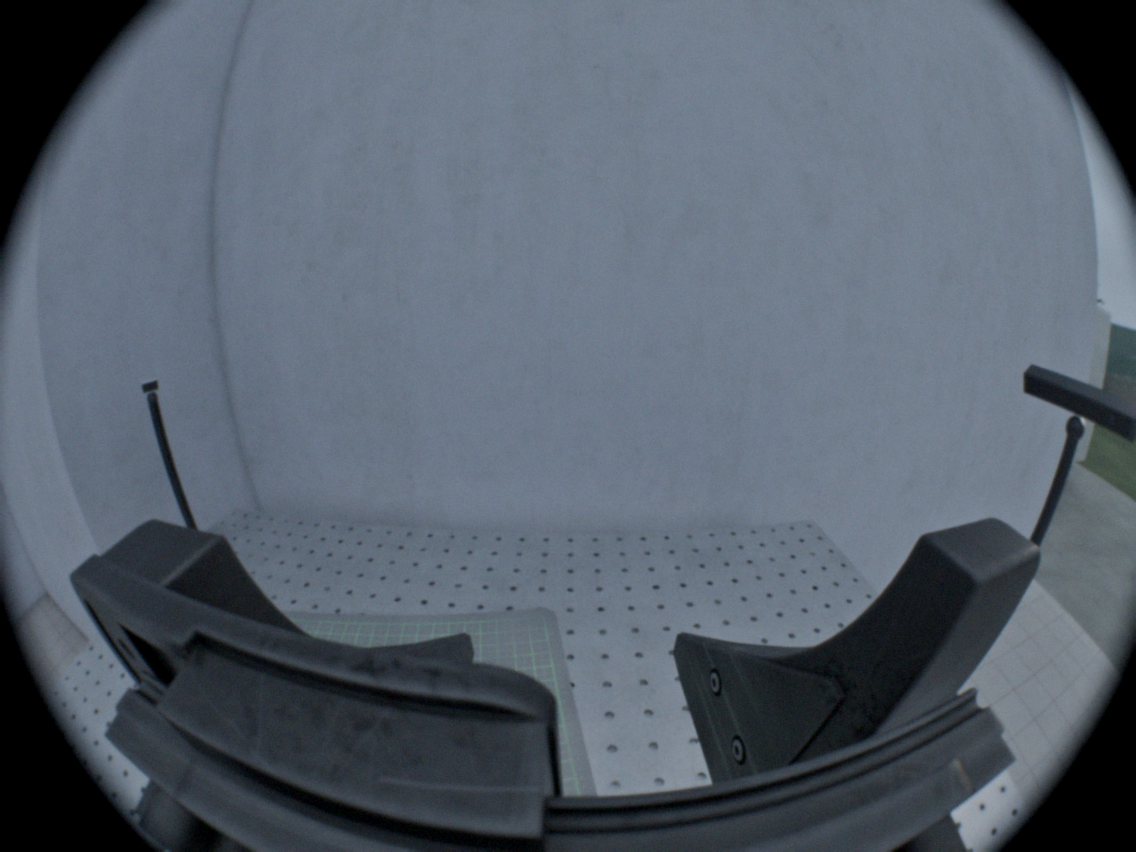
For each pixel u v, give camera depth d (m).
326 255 0.811
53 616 0.668
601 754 0.368
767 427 0.930
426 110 0.700
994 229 0.698
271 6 0.517
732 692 0.079
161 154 0.492
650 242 0.801
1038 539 0.235
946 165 0.660
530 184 0.764
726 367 0.885
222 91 0.602
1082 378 0.812
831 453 0.949
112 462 0.506
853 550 1.057
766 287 0.821
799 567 0.681
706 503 1.001
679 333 0.864
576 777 0.337
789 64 0.627
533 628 0.570
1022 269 0.722
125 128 0.336
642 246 0.804
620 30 0.627
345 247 0.806
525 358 0.891
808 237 0.776
